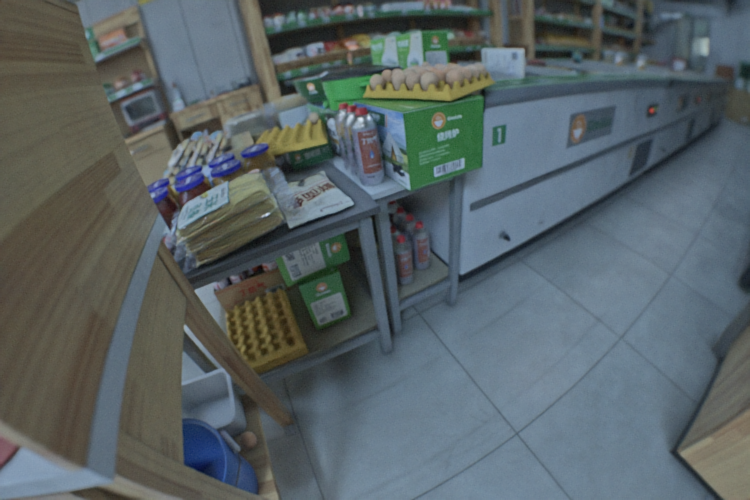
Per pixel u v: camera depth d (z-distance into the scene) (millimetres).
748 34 2169
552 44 3034
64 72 218
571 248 1317
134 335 286
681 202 1426
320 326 994
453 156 714
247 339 945
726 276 876
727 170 1660
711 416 399
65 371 144
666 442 522
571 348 901
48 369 129
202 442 555
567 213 1356
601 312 982
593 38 3263
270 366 878
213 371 711
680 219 1296
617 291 1038
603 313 975
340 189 787
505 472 640
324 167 948
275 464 762
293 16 1948
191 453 544
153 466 200
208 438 550
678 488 403
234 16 2069
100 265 241
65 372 144
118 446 172
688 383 625
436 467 698
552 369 859
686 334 765
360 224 712
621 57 1651
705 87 1797
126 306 266
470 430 768
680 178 1674
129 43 1649
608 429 636
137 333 294
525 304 1112
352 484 694
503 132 897
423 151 671
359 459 754
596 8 2938
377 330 976
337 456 770
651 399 648
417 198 1302
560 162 1117
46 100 185
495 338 1018
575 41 3262
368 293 1330
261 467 582
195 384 694
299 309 1095
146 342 306
